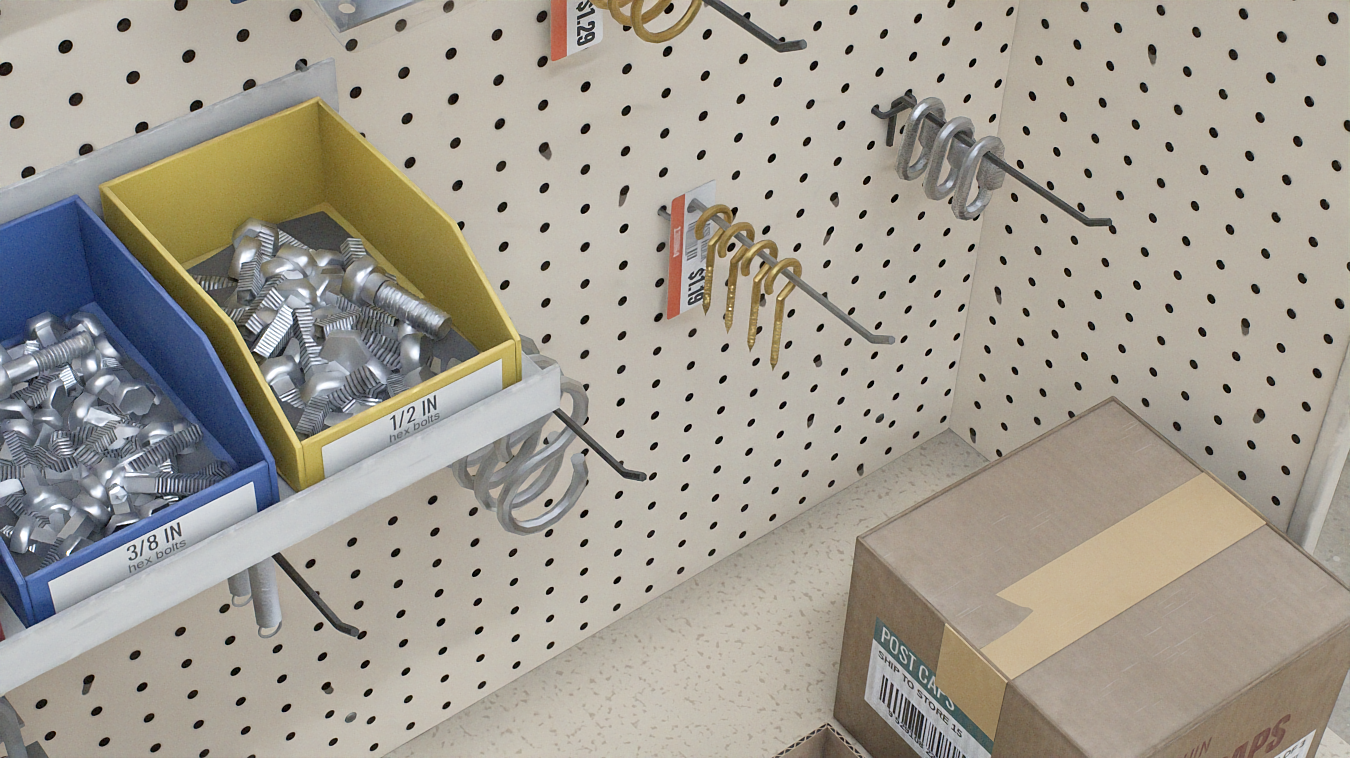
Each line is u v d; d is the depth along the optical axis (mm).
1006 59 1272
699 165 1144
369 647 1202
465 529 1196
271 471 819
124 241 885
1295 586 1177
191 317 855
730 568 1388
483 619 1258
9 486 824
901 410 1430
